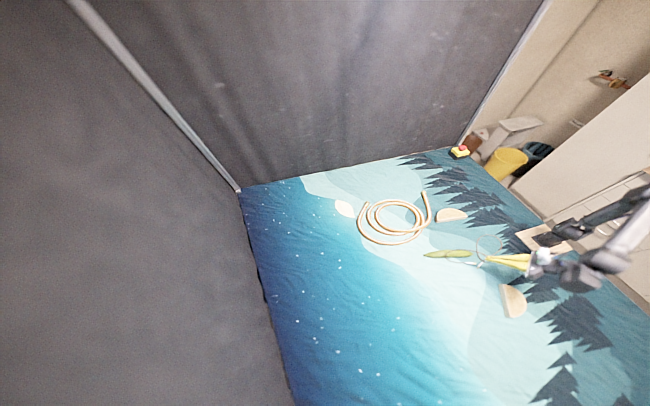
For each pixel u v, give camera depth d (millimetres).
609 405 665
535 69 1985
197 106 681
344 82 757
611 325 792
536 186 2008
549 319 794
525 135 2344
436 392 664
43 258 216
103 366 223
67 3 426
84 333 222
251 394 456
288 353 703
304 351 708
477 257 918
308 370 680
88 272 250
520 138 2403
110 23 476
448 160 1244
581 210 1710
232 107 718
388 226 983
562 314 806
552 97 2065
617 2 1523
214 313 452
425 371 692
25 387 168
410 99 909
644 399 676
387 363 699
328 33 616
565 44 1839
